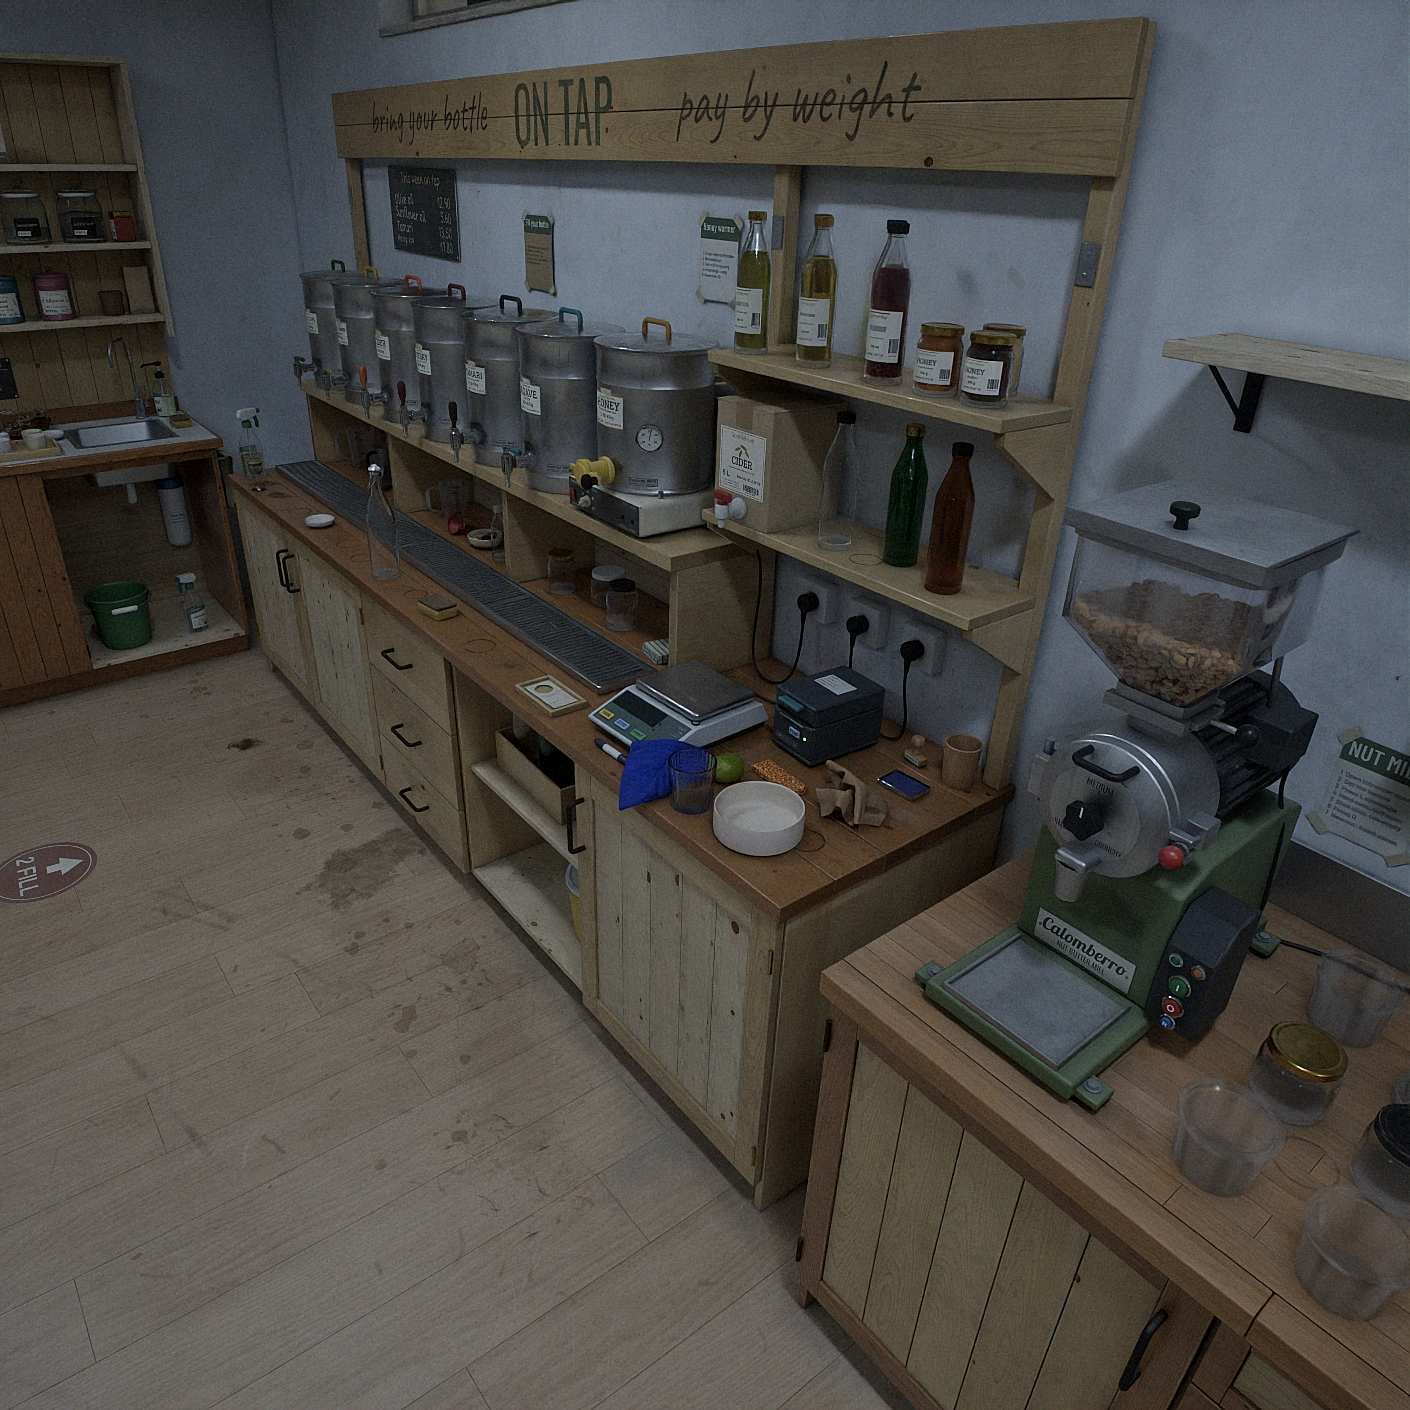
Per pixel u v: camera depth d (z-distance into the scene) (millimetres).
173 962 2546
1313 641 1435
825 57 1737
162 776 3309
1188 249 1422
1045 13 1484
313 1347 1720
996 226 1651
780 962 1680
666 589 2666
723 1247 1923
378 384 3280
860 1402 1676
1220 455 1468
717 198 2147
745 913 1691
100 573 4157
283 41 3745
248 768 3373
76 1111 2129
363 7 3170
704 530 2263
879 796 1818
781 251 1977
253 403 4289
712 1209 1994
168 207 3809
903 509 1979
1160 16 1360
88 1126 2097
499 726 2629
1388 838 1421
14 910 2691
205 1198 1964
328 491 3434
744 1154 1928
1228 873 1290
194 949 2592
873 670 2168
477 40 2706
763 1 1899
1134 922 1279
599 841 2067
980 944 1471
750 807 1825
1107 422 1594
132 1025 2353
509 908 2623
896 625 2079
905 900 1858
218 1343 1716
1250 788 1288
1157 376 1510
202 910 2728
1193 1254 1043
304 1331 1744
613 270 2506
